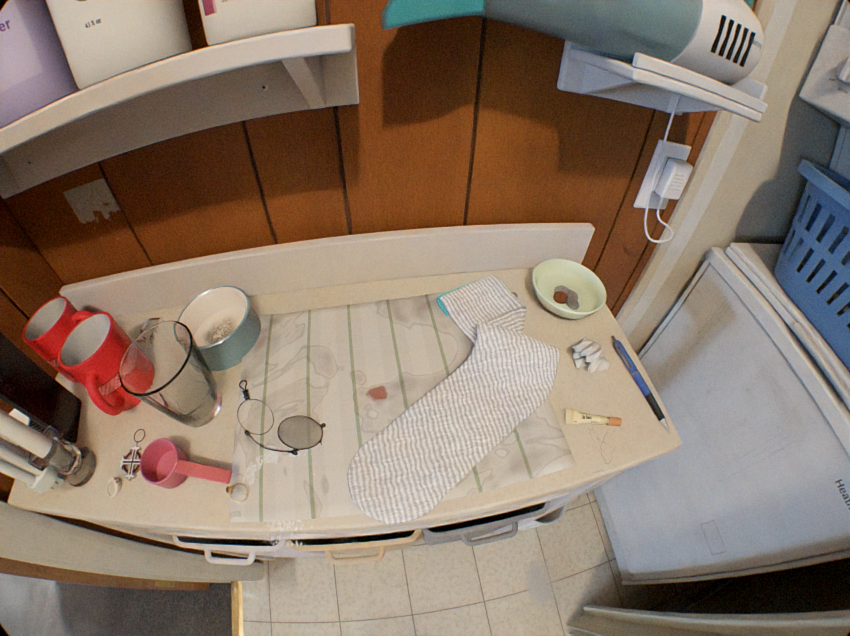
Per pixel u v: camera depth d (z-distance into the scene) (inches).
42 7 4.07
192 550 22.22
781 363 15.41
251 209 14.39
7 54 3.91
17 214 10.10
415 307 16.58
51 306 11.55
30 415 8.10
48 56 4.89
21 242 10.72
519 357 13.63
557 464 11.49
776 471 15.11
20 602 20.82
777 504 14.55
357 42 9.96
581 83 11.67
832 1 6.93
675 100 11.91
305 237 16.25
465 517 18.68
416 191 15.47
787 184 17.28
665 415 12.71
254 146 12.19
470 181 15.58
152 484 9.95
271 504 10.16
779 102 12.21
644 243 20.38
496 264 18.28
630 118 13.49
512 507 19.06
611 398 13.39
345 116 12.15
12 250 10.15
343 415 12.70
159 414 12.00
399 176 14.72
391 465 11.28
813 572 16.99
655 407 12.66
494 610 31.86
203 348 12.47
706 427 22.23
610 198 17.22
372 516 10.09
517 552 36.84
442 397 13.13
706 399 22.38
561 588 33.20
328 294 17.12
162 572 17.22
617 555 34.19
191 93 9.30
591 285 17.11
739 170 16.15
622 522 33.36
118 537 14.33
